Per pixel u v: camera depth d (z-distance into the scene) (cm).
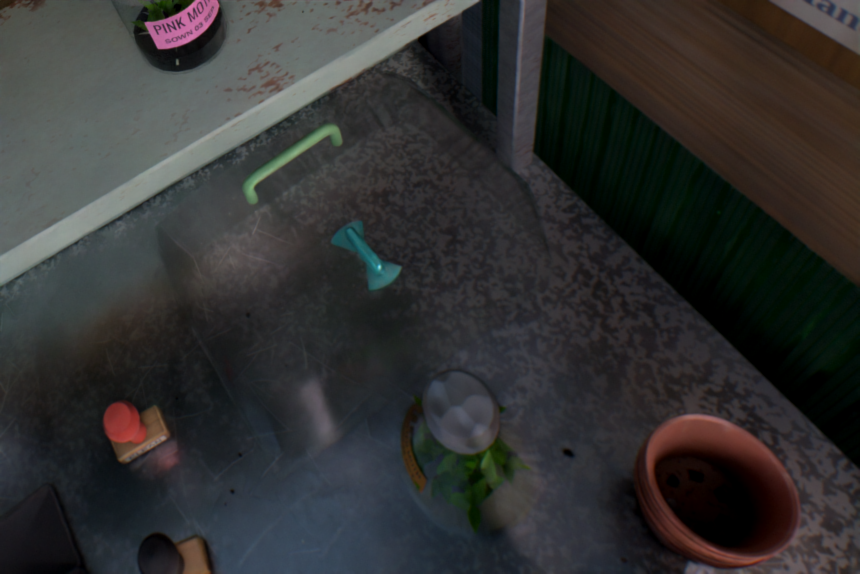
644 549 52.3
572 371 60.3
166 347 72.1
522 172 71.6
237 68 49.4
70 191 47.6
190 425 67.0
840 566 48.8
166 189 83.2
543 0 54.4
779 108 43.8
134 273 78.1
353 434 62.5
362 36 47.8
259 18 51.5
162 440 66.4
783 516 43.8
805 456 52.6
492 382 61.6
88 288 78.7
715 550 43.2
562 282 64.5
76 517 65.3
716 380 56.9
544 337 62.4
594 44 57.4
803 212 46.5
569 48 60.9
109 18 56.4
